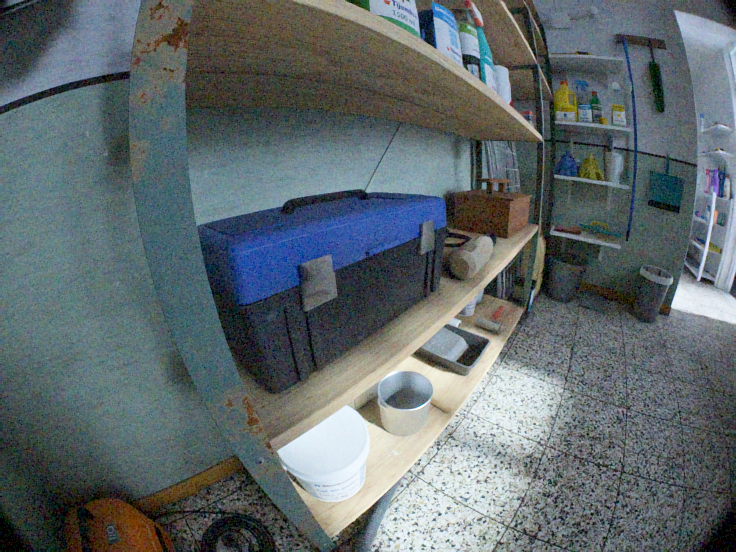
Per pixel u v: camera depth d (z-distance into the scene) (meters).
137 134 0.100
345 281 0.320
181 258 0.137
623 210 1.145
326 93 0.426
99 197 0.292
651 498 0.228
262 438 0.203
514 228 0.907
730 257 0.850
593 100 1.018
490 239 0.665
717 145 0.872
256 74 0.287
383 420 0.649
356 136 0.675
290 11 0.154
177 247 0.134
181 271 0.138
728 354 0.433
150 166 0.111
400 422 0.602
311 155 0.593
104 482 0.279
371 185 0.755
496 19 0.542
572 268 1.278
